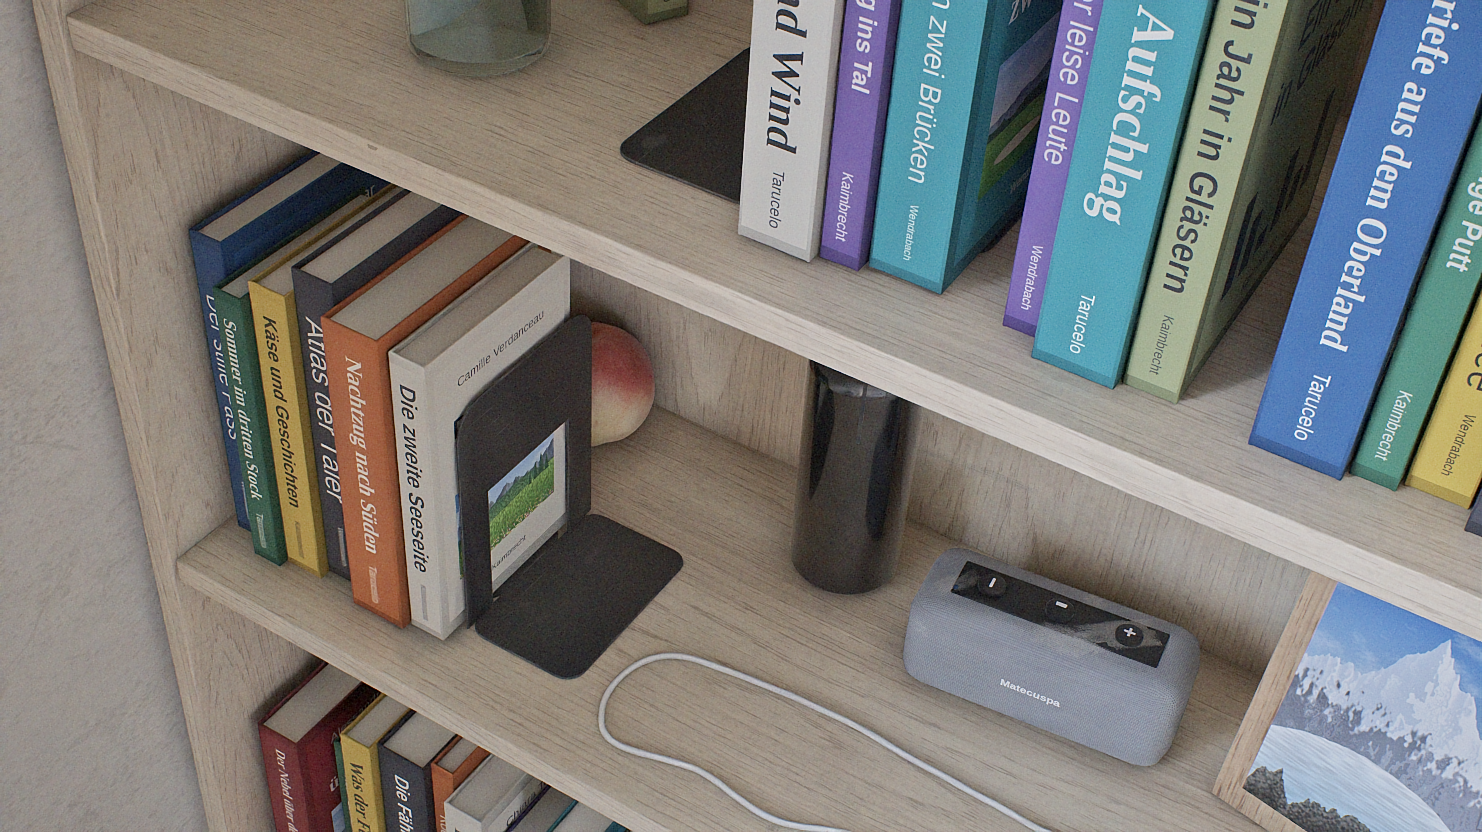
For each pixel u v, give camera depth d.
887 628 1.092
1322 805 0.963
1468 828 0.910
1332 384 0.641
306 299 0.959
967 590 1.023
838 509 1.062
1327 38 0.668
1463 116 0.564
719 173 0.791
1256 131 0.619
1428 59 0.561
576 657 1.058
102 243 0.947
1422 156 0.578
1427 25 0.555
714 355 1.182
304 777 1.243
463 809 1.152
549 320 1.022
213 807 1.256
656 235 0.755
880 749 1.021
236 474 1.093
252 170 1.025
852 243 0.731
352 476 1.005
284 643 1.241
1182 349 0.674
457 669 1.048
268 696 1.249
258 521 1.085
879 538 1.080
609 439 1.181
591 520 1.146
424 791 1.170
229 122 0.993
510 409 1.012
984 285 0.742
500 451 1.020
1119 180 0.642
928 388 0.701
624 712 1.031
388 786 1.192
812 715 1.037
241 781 1.261
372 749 1.170
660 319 1.190
